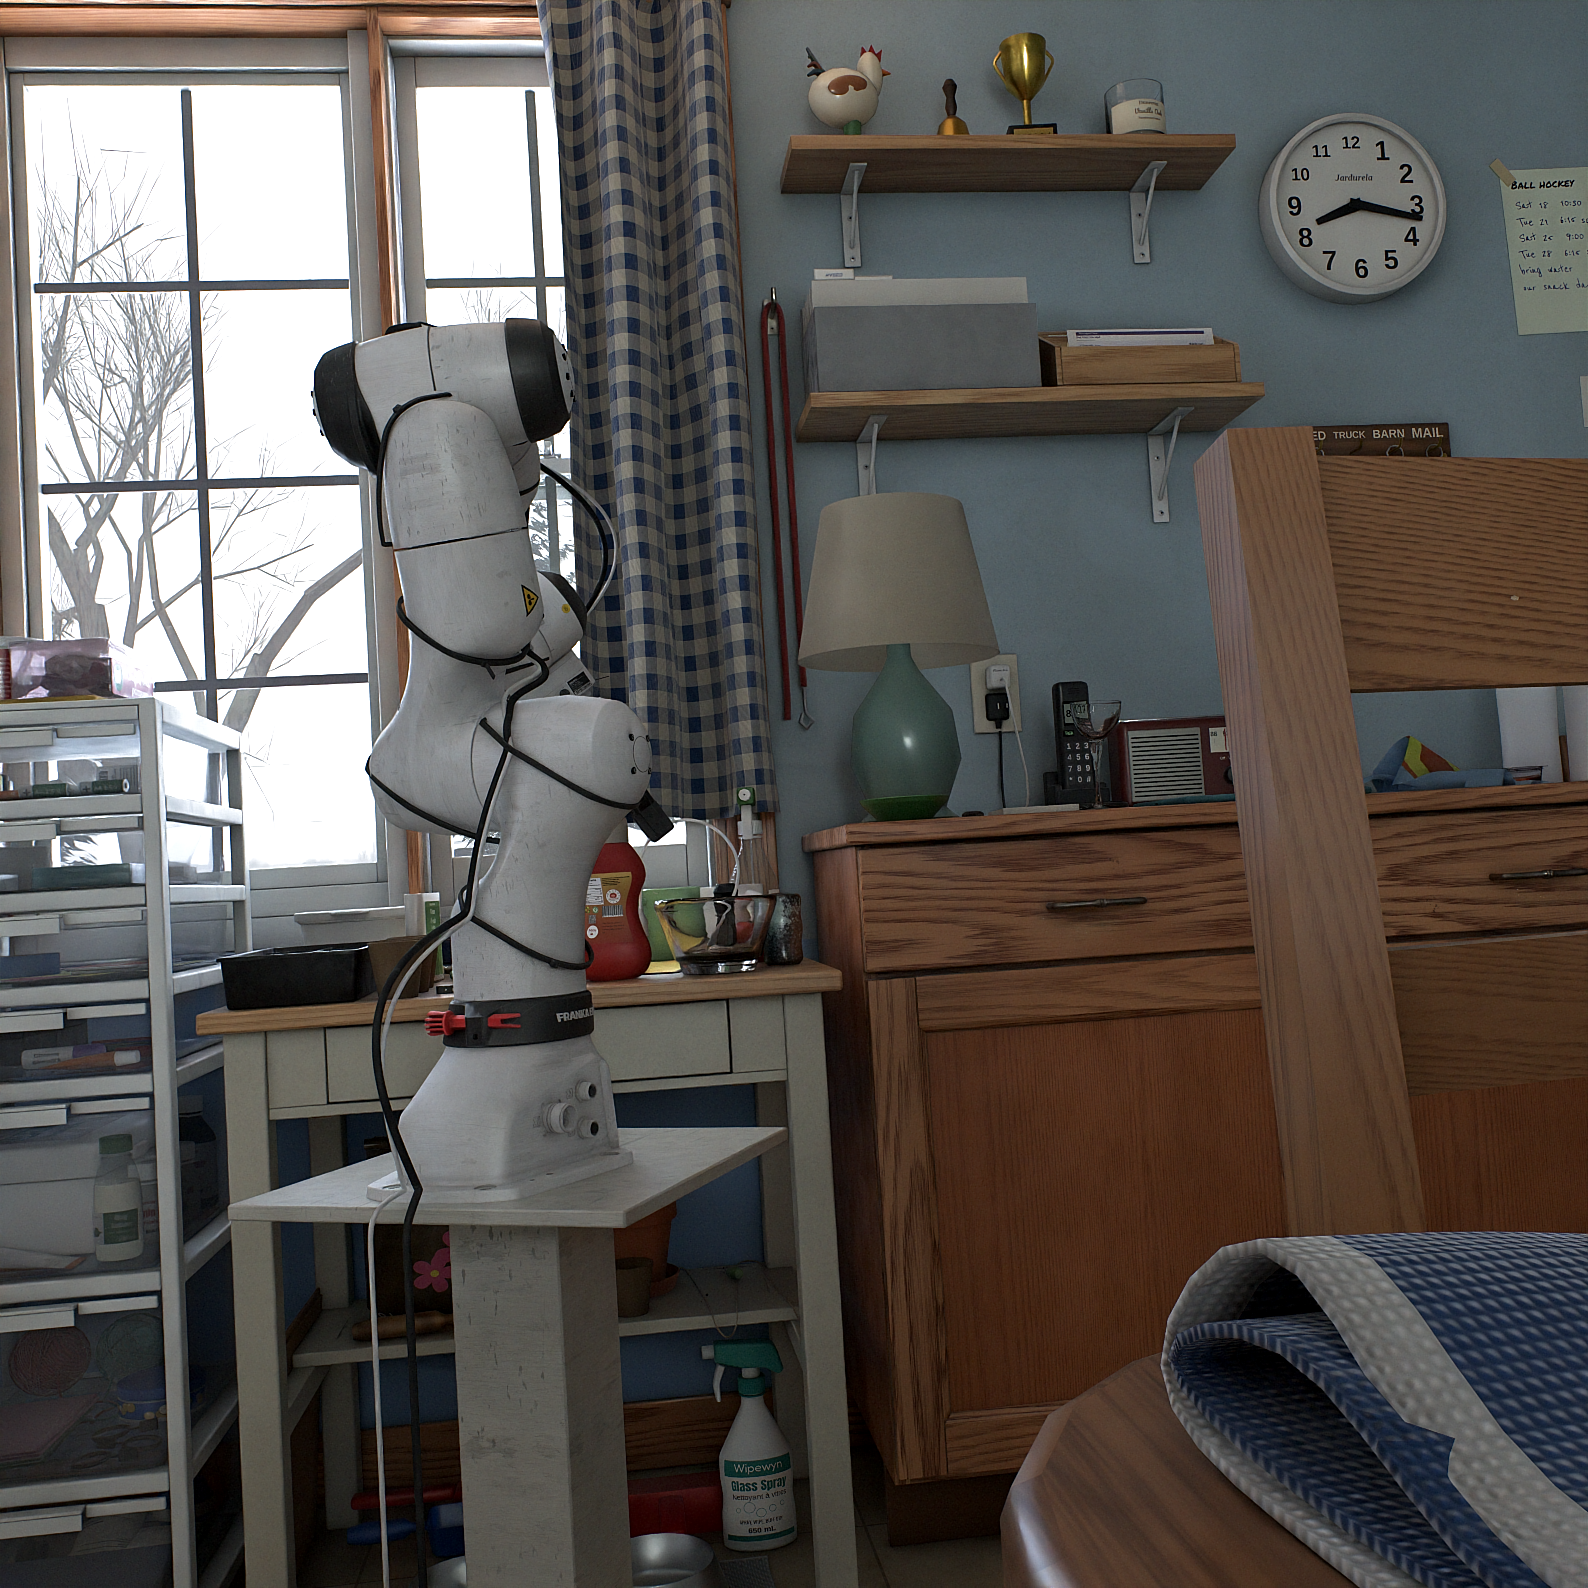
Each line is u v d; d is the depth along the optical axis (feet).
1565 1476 0.364
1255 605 1.777
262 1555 5.215
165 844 5.442
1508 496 1.904
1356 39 7.870
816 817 7.317
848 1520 5.449
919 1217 5.868
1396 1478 0.367
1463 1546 0.344
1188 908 6.061
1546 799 6.209
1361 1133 1.681
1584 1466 0.367
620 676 7.180
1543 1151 6.207
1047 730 7.473
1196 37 7.768
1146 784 7.022
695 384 7.210
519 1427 4.076
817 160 7.142
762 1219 6.949
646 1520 6.286
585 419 7.253
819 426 7.160
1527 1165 6.196
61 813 5.354
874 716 6.601
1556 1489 0.360
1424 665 1.858
